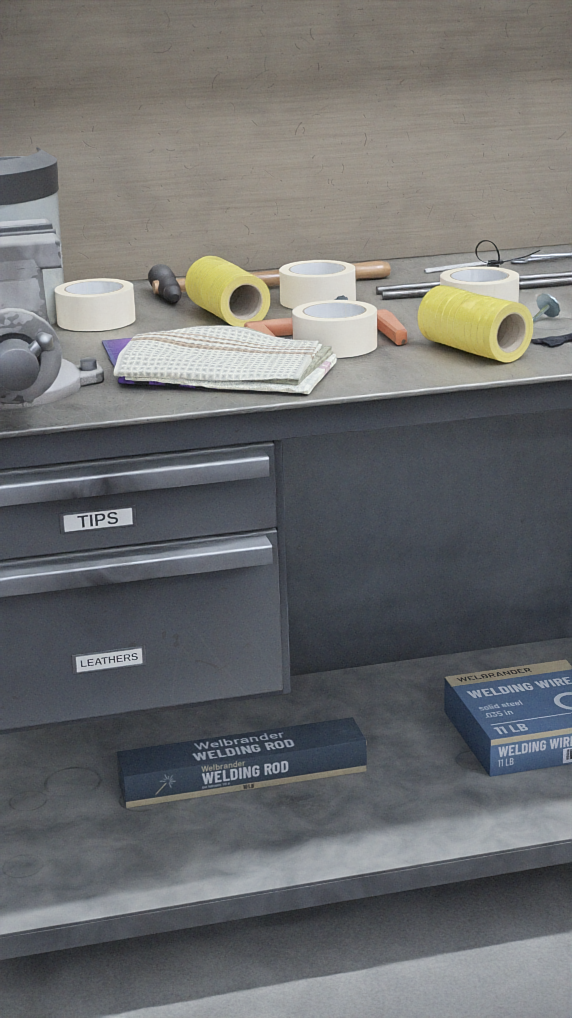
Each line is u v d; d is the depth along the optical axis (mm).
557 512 2759
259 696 1987
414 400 1873
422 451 2656
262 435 1843
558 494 2747
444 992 2162
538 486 2732
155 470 1792
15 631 1857
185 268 2408
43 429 1737
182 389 1856
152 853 2184
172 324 2142
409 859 2151
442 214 2475
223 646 1929
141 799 2294
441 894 2374
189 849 2190
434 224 2478
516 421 2678
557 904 2341
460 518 2718
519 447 2696
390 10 2343
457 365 1914
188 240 2394
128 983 2201
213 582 1895
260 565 1902
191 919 2084
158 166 2343
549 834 2197
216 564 1850
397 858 2154
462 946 2255
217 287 2098
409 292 2233
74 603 1862
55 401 1827
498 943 2259
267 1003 2152
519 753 2341
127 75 2287
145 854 2182
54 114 2282
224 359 1876
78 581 1817
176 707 1964
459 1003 2140
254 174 2382
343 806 2281
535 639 2842
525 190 2493
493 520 2735
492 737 2325
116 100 2295
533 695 2442
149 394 1841
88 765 2412
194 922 2087
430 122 2418
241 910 2098
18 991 2192
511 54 2410
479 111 2430
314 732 2375
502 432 2679
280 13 2307
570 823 2221
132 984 2199
